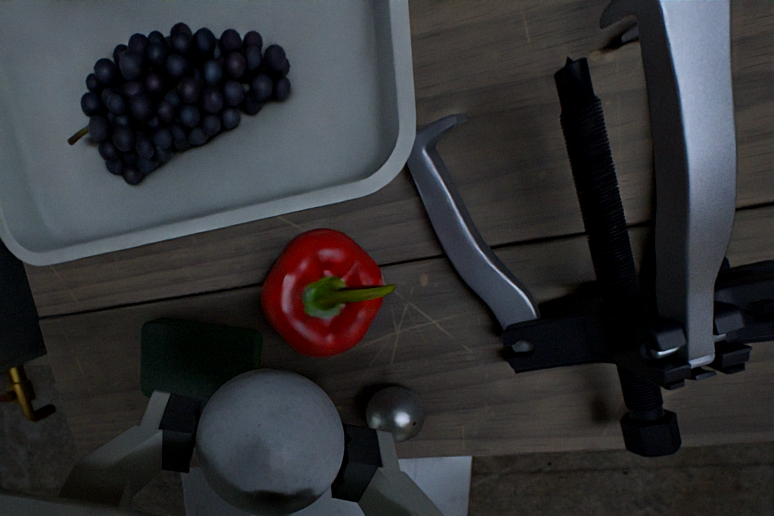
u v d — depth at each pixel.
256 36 0.276
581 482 1.102
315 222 0.324
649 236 0.280
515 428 0.334
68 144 0.346
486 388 0.331
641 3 0.154
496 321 0.315
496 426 0.337
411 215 0.308
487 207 0.296
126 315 0.383
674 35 0.150
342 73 0.289
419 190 0.288
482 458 1.142
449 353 0.329
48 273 0.388
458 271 0.296
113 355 0.398
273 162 0.315
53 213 0.366
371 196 0.310
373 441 0.126
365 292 0.253
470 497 1.181
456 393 0.337
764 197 0.261
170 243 0.354
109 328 0.390
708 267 0.183
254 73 0.301
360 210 0.315
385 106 0.279
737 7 0.241
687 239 0.176
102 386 0.410
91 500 0.097
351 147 0.301
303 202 0.285
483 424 0.339
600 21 0.177
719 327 0.197
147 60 0.269
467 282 0.296
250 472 0.107
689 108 0.156
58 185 0.358
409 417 0.310
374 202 0.311
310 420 0.109
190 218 0.313
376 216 0.313
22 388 0.643
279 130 0.308
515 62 0.270
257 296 0.351
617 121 0.267
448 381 0.336
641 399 0.263
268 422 0.107
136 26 0.310
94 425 0.426
